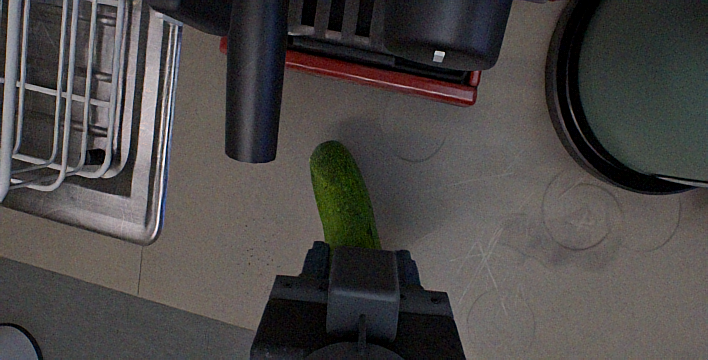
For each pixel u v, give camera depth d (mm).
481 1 83
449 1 82
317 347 172
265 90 172
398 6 88
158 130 381
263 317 186
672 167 232
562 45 307
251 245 381
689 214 324
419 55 98
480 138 342
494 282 351
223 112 374
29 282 1486
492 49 87
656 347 336
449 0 82
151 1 92
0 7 376
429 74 304
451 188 349
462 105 317
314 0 338
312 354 166
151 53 377
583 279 340
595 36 269
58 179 322
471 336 358
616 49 238
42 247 415
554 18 326
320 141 363
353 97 355
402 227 358
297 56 315
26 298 1494
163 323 1419
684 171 225
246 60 167
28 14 373
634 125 236
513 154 340
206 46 371
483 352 357
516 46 332
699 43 173
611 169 313
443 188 350
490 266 350
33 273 1480
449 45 84
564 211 337
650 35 206
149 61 378
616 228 333
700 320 329
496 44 88
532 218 342
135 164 389
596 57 263
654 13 205
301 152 366
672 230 327
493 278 351
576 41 301
